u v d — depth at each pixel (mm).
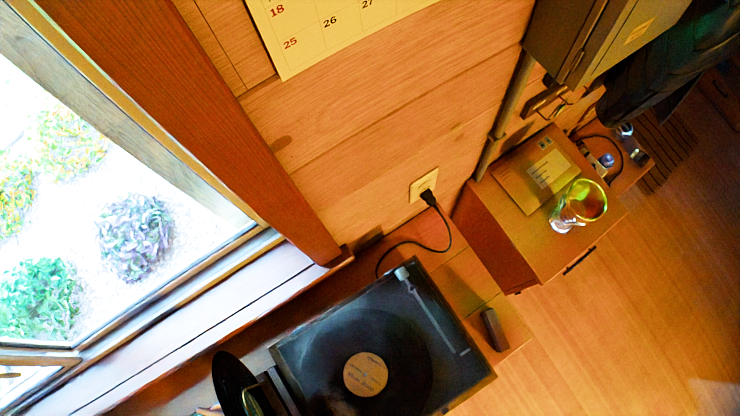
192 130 280
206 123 283
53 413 760
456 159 797
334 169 520
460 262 947
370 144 518
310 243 659
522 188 956
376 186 664
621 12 325
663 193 1721
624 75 813
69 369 773
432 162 725
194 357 793
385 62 379
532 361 1549
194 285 825
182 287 826
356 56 346
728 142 1765
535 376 1526
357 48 337
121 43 184
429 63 425
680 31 584
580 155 986
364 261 974
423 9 337
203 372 916
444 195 1001
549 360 1540
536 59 496
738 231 1590
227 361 764
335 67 344
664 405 1382
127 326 807
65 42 268
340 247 841
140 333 816
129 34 183
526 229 936
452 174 876
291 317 945
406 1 305
